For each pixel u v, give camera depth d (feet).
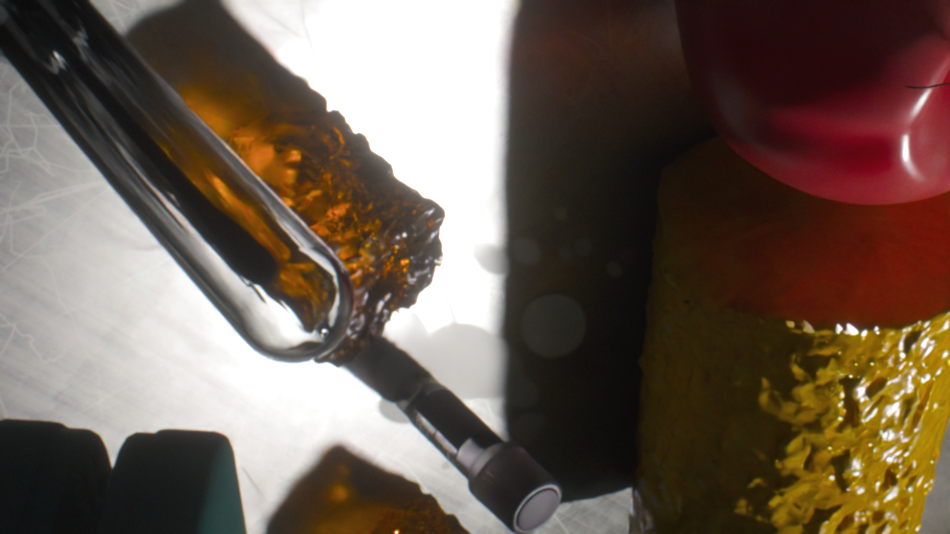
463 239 1.184
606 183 1.282
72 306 0.936
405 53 1.060
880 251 1.246
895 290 1.212
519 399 1.318
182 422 1.046
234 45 0.951
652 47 1.250
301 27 0.984
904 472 1.286
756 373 1.197
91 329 0.954
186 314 1.010
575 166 1.244
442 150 1.127
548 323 1.303
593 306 1.341
